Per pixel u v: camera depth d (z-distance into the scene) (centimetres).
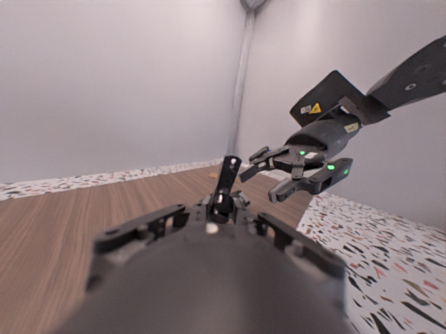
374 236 40.3
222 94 83.6
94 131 48.9
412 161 50.0
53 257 24.4
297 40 65.3
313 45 61.7
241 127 97.1
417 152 49.2
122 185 47.0
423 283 30.3
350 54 55.0
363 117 21.1
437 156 47.6
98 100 47.2
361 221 46.4
